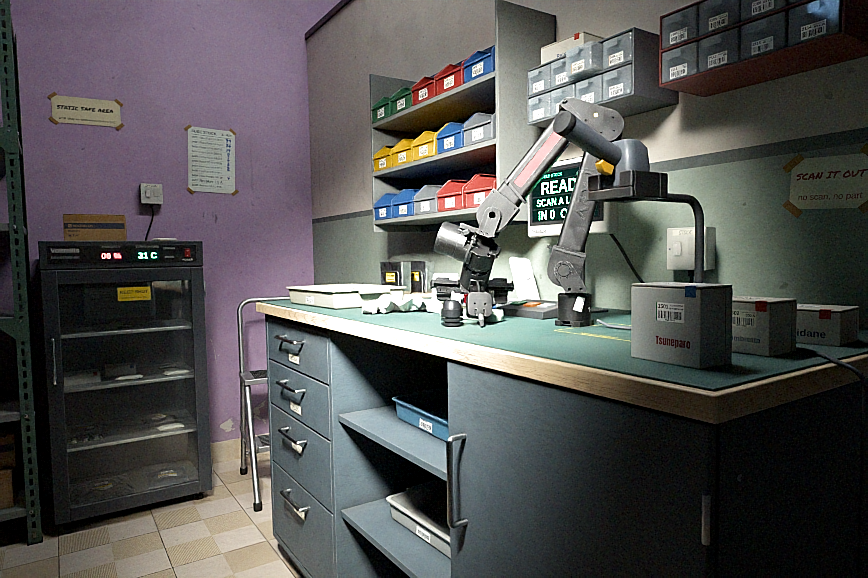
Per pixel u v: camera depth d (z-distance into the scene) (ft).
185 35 8.709
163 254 7.273
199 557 6.291
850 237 3.235
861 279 3.200
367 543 4.850
